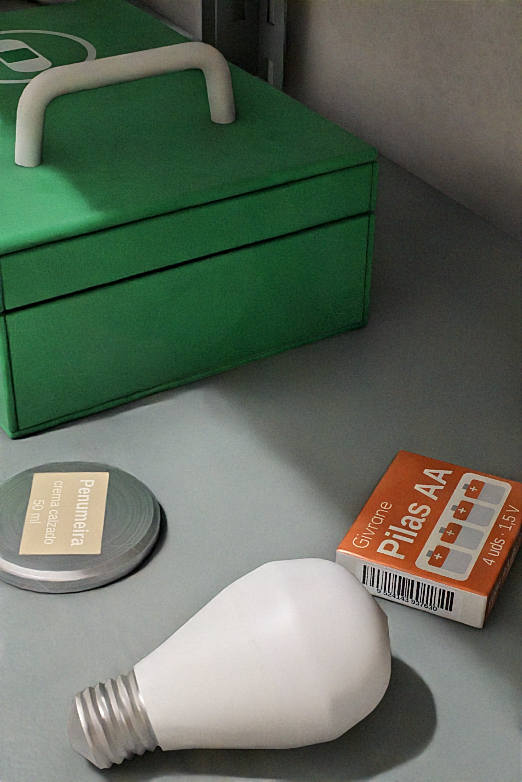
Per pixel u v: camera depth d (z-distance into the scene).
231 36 0.908
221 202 0.555
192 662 0.395
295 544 0.503
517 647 0.458
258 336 0.604
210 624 0.400
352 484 0.535
